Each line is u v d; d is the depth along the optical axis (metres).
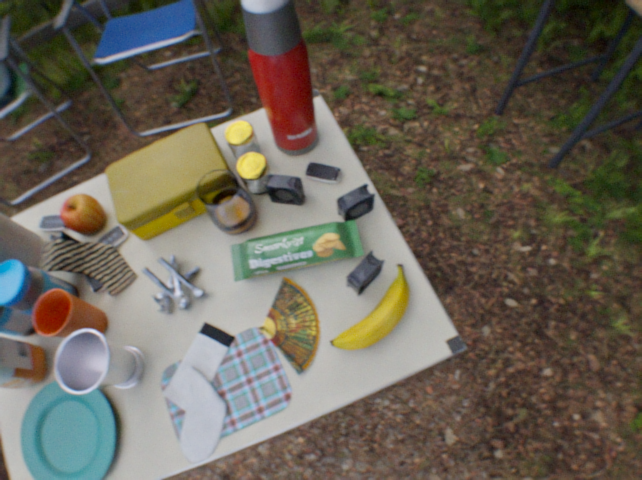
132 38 1.361
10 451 0.504
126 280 0.601
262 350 0.542
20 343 0.519
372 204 0.604
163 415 0.517
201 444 0.493
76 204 0.614
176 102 1.704
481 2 1.797
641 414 1.015
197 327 0.566
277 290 0.579
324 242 0.534
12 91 1.321
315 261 0.549
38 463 0.483
